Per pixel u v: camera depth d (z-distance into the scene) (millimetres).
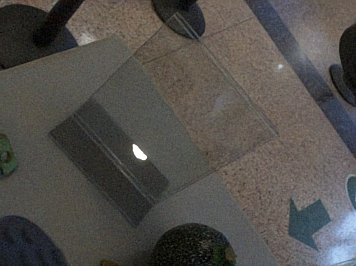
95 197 514
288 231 1959
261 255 650
